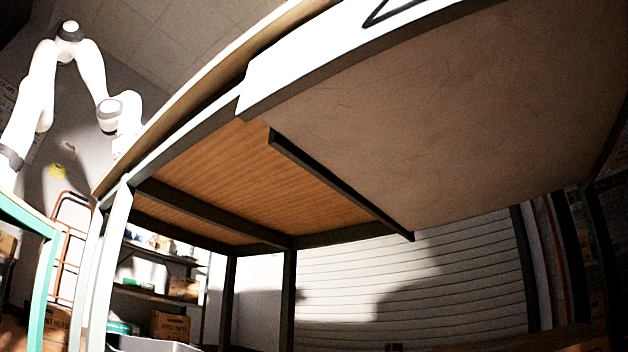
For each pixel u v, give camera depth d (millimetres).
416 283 1828
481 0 151
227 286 1133
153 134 488
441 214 539
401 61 222
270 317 2539
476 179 403
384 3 207
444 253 1802
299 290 2440
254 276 2932
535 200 1540
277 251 1055
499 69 213
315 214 821
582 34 151
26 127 524
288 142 338
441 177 399
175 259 2225
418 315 1701
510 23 168
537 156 335
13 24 1613
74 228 1540
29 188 1428
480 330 1379
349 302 2083
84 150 1948
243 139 500
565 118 254
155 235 2327
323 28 249
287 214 828
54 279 1411
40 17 1510
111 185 705
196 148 529
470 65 215
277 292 2637
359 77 241
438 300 1666
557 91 220
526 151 325
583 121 252
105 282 456
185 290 2066
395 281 1939
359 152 348
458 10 162
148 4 1914
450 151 337
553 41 170
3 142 453
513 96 240
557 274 1106
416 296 1780
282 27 300
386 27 190
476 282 1555
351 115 288
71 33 677
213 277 2744
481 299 1482
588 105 225
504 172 380
